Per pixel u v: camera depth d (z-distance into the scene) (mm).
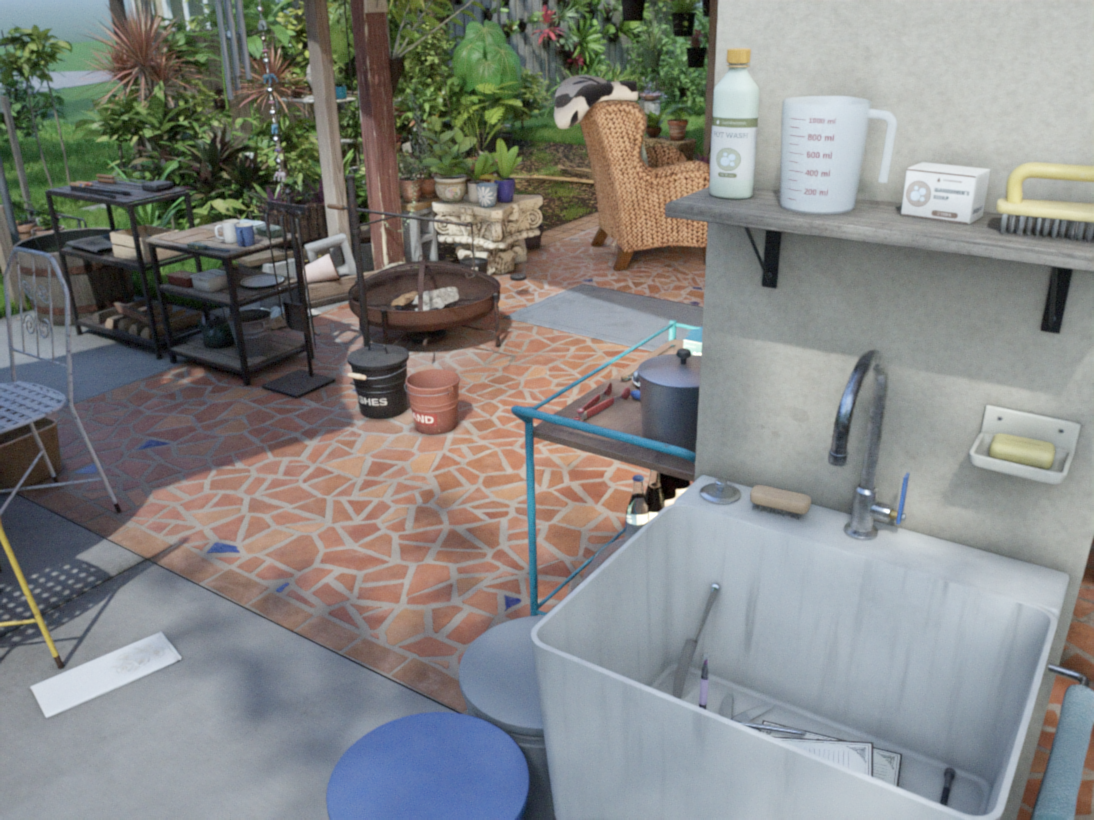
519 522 3176
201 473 3543
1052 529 1340
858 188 1327
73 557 3019
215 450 3725
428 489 3398
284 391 4225
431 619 2694
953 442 1379
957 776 1399
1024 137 1186
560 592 2801
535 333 4924
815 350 1451
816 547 1433
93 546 3079
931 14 1195
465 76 9844
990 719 1356
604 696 1187
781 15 1302
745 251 1458
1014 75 1167
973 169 1187
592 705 1208
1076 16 1107
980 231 1143
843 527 1471
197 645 2598
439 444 3735
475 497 3338
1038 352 1268
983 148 1217
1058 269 1214
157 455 3693
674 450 1718
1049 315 1220
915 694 1412
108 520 3233
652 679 1598
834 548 1417
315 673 2484
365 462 3606
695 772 1149
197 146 6390
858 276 1372
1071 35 1117
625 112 5565
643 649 1546
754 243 1357
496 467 3546
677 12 9034
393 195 5700
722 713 1533
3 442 3763
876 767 1407
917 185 1200
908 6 1207
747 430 1570
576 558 2970
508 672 1757
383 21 5317
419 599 2782
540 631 1260
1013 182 1111
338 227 5523
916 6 1202
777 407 1523
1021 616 1286
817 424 1493
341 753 2218
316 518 3226
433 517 3216
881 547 1416
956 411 1360
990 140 1209
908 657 1401
